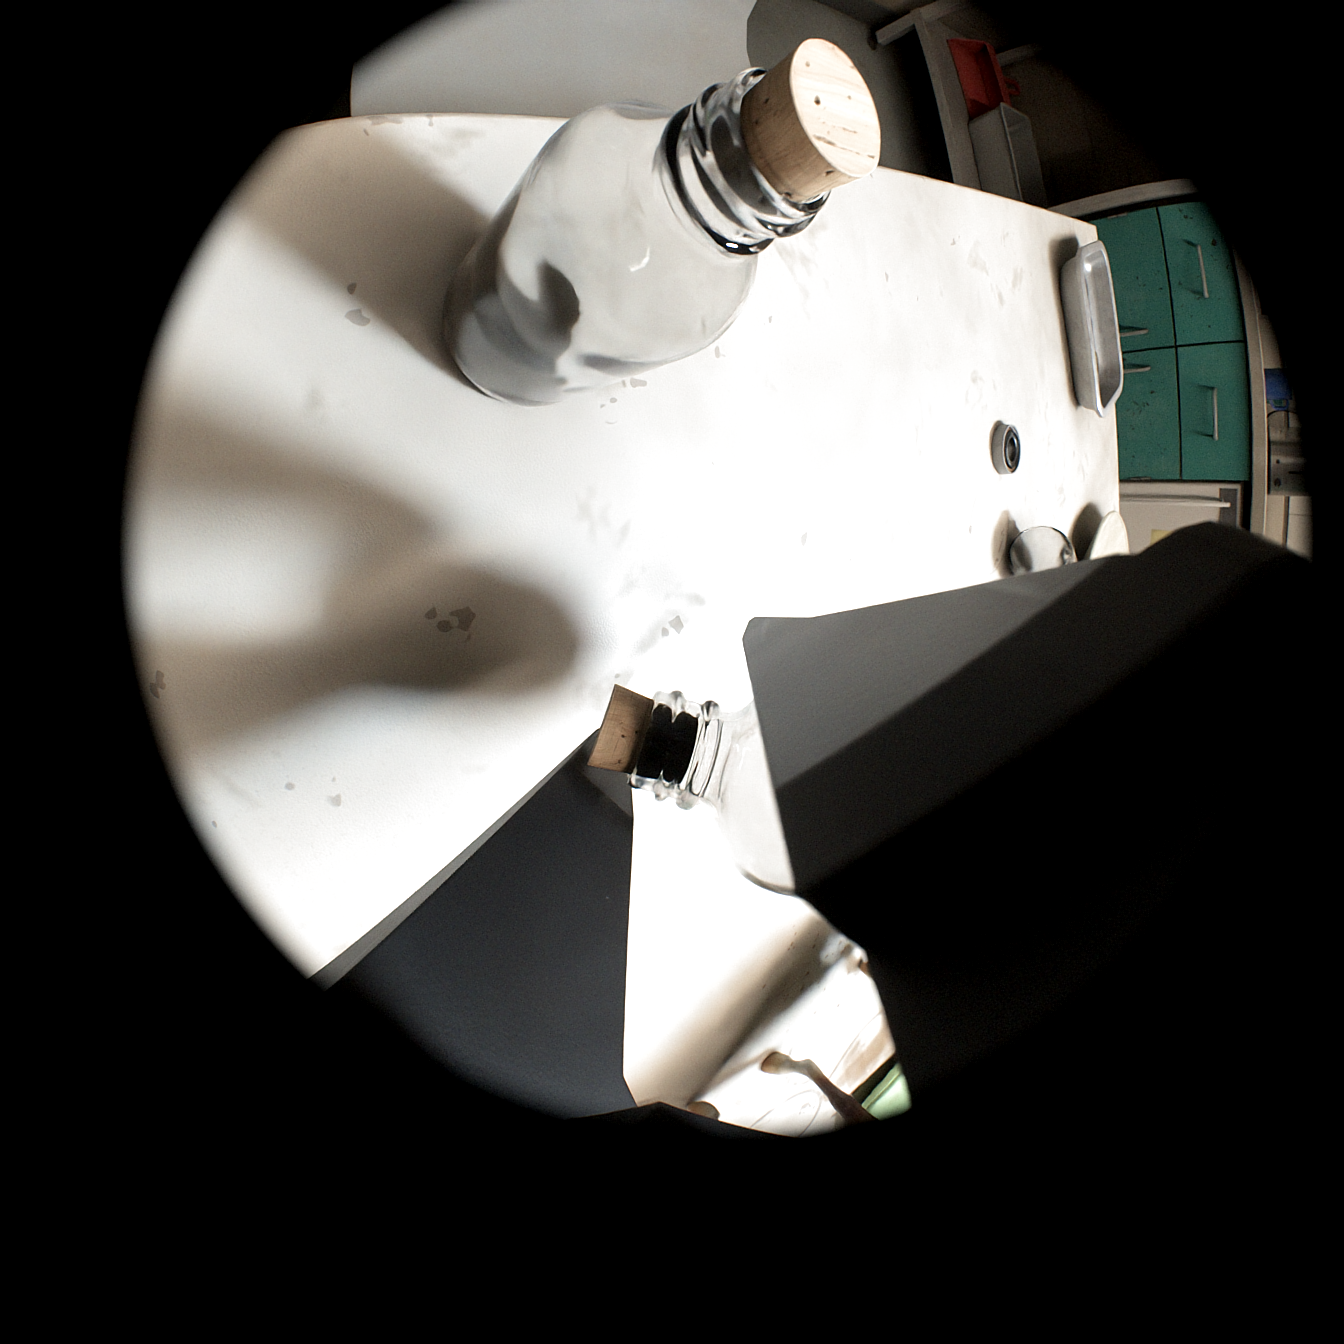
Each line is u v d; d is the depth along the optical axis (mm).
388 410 111
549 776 88
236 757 94
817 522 207
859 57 1363
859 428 220
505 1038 53
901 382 239
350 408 106
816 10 1239
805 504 201
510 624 132
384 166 104
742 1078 205
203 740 90
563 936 69
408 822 118
